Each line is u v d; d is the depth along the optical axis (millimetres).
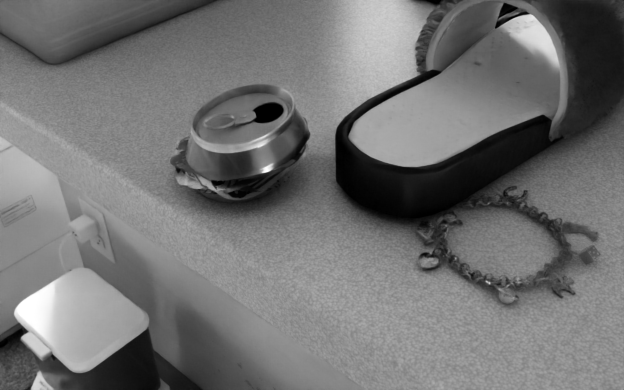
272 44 532
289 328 358
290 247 362
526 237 363
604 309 324
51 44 507
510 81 444
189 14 576
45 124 458
